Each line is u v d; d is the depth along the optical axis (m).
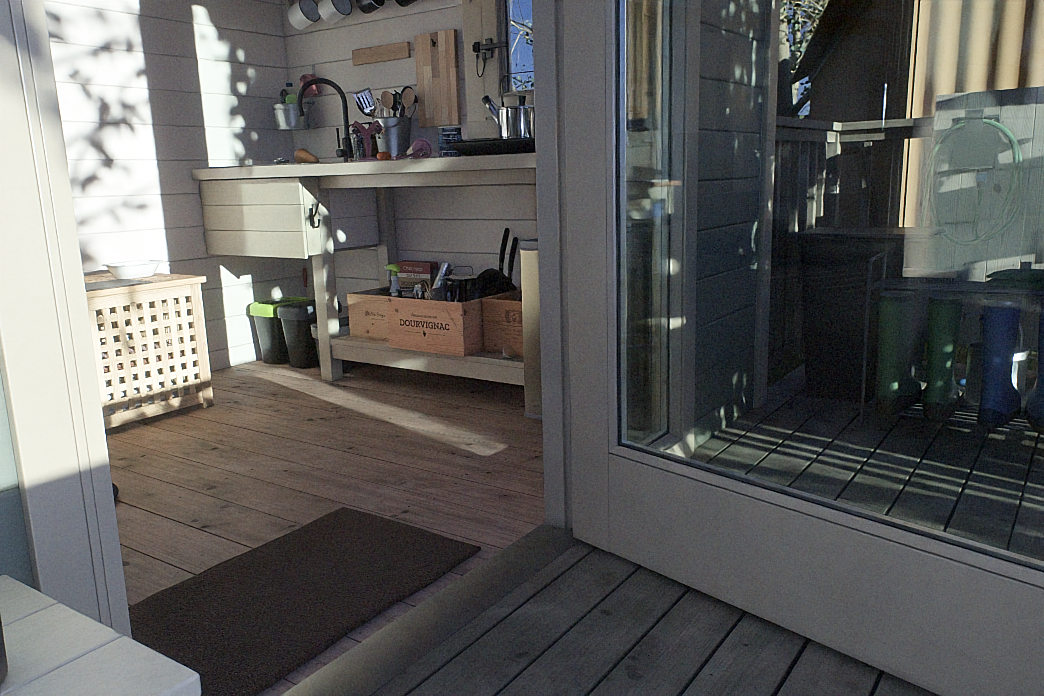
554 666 1.430
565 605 1.629
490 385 3.353
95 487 0.966
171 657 1.485
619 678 1.391
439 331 3.085
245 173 3.395
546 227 1.838
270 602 1.670
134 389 2.993
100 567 0.980
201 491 2.300
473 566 1.803
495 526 2.004
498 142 2.767
